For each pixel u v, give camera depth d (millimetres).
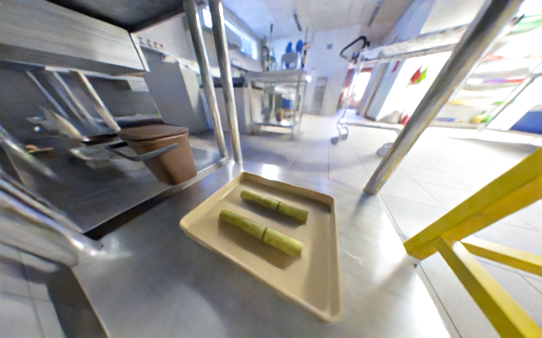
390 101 3264
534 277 369
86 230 272
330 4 3321
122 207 331
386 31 4472
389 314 172
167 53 2431
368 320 167
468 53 203
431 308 178
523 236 487
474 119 2654
